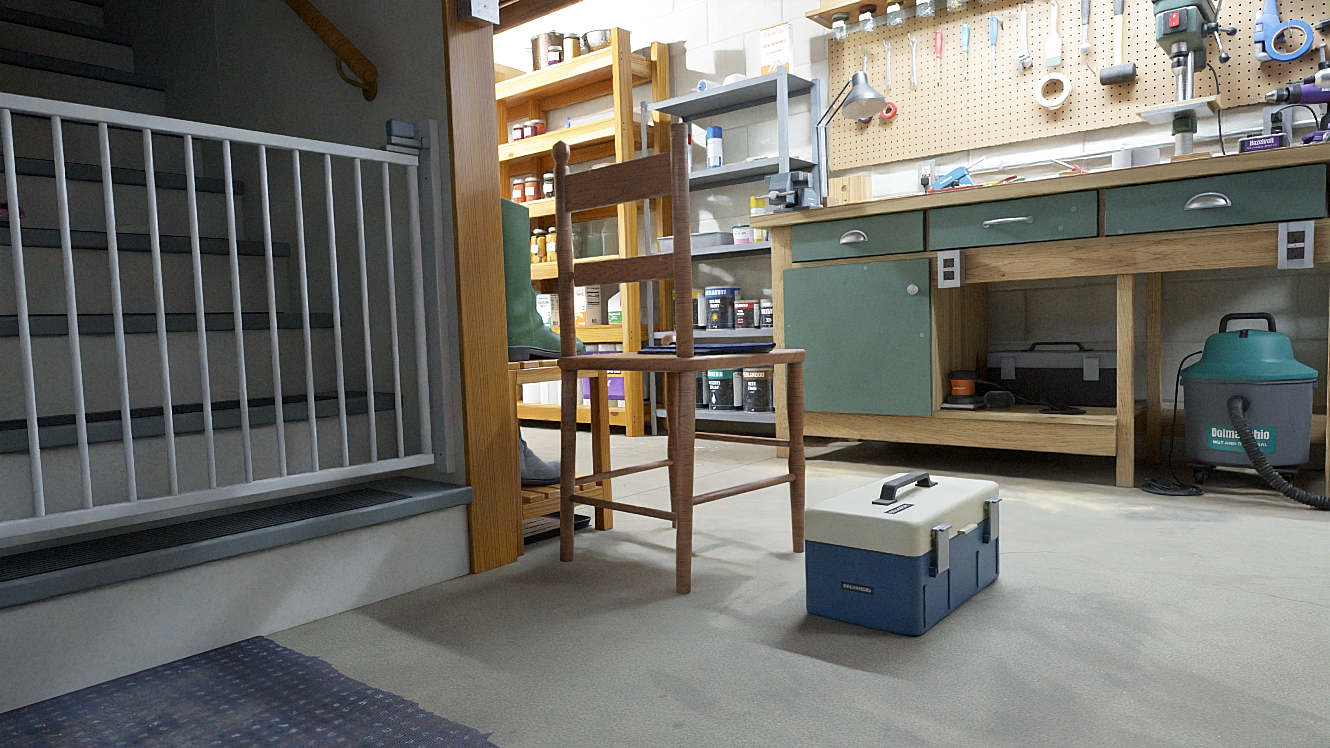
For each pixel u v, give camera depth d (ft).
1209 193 7.221
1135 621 4.532
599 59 12.526
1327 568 5.325
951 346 9.384
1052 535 6.328
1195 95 8.759
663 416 12.600
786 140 10.935
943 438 8.966
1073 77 9.485
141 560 4.198
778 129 10.946
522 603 5.169
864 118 11.132
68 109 4.112
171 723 3.677
